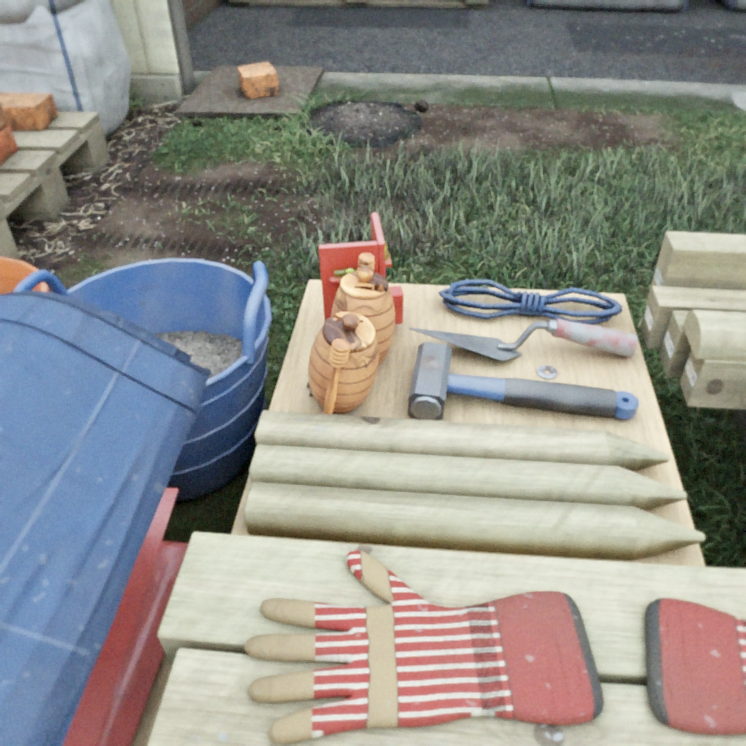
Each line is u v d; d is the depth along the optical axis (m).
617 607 0.543
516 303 0.964
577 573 0.567
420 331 0.898
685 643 0.506
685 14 3.065
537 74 2.393
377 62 2.508
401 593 0.543
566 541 0.658
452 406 0.840
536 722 0.473
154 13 2.041
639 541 0.649
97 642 0.469
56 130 1.698
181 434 0.642
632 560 0.669
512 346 0.904
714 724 0.461
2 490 0.514
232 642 0.525
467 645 0.509
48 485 0.536
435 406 0.798
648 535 0.650
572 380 0.873
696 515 0.952
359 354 0.754
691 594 0.550
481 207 1.626
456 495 0.709
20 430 0.552
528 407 0.837
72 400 0.598
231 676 0.504
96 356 0.646
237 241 1.535
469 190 1.710
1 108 1.530
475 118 2.081
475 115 2.099
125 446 0.599
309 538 0.693
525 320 0.971
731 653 0.499
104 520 0.543
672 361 0.886
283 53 2.612
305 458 0.727
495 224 1.564
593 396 0.808
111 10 1.886
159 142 1.973
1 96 1.714
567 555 0.672
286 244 1.520
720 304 0.898
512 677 0.490
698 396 0.847
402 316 0.931
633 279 1.383
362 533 0.679
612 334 0.885
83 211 1.652
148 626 0.774
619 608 0.542
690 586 0.556
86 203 1.685
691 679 0.485
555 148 1.905
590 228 1.561
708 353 0.807
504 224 1.526
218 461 0.936
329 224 1.577
